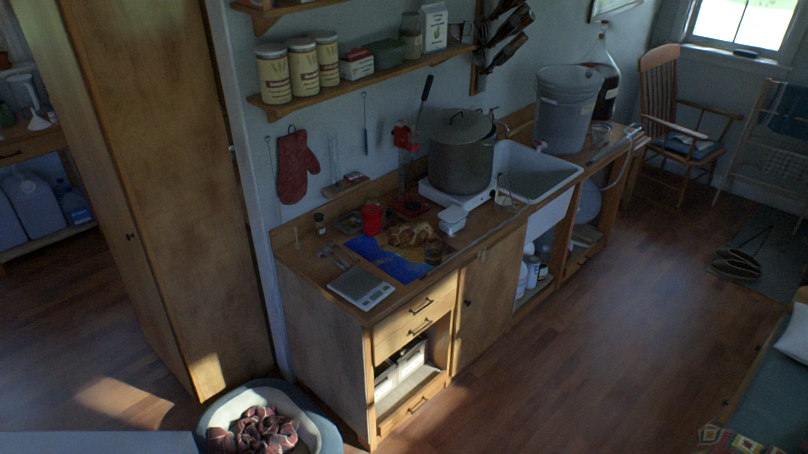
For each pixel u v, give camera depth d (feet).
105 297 10.738
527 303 10.239
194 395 8.265
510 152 10.158
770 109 12.084
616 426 8.337
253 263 8.089
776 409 7.037
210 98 6.321
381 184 8.427
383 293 6.570
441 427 8.323
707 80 13.330
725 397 8.778
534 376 9.128
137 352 9.564
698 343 9.737
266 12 5.195
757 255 11.819
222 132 6.620
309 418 7.842
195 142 6.417
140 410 8.576
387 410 8.095
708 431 6.972
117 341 9.778
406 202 8.291
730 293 10.832
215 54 6.169
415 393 8.348
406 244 7.389
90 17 5.107
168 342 7.923
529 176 10.048
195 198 6.733
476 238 7.601
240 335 8.299
